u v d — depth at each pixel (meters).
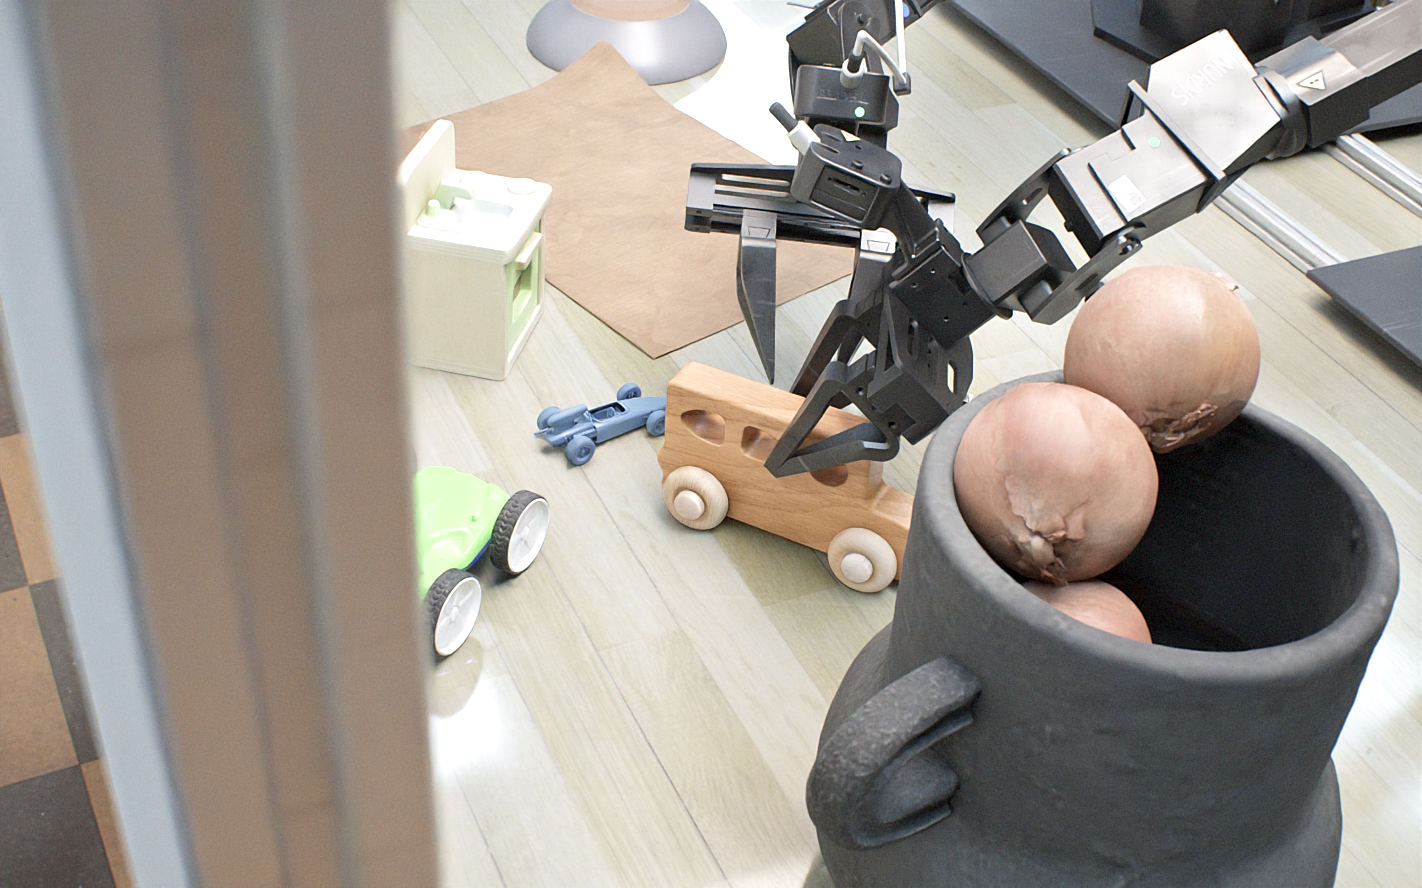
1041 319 0.841
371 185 0.149
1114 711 0.571
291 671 0.188
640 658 0.860
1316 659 0.565
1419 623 0.918
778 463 0.883
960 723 0.604
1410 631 0.912
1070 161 0.805
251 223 0.154
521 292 1.069
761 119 1.339
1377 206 1.299
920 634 0.628
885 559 0.887
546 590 0.895
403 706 0.189
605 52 1.365
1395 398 1.090
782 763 0.810
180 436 0.156
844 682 0.729
